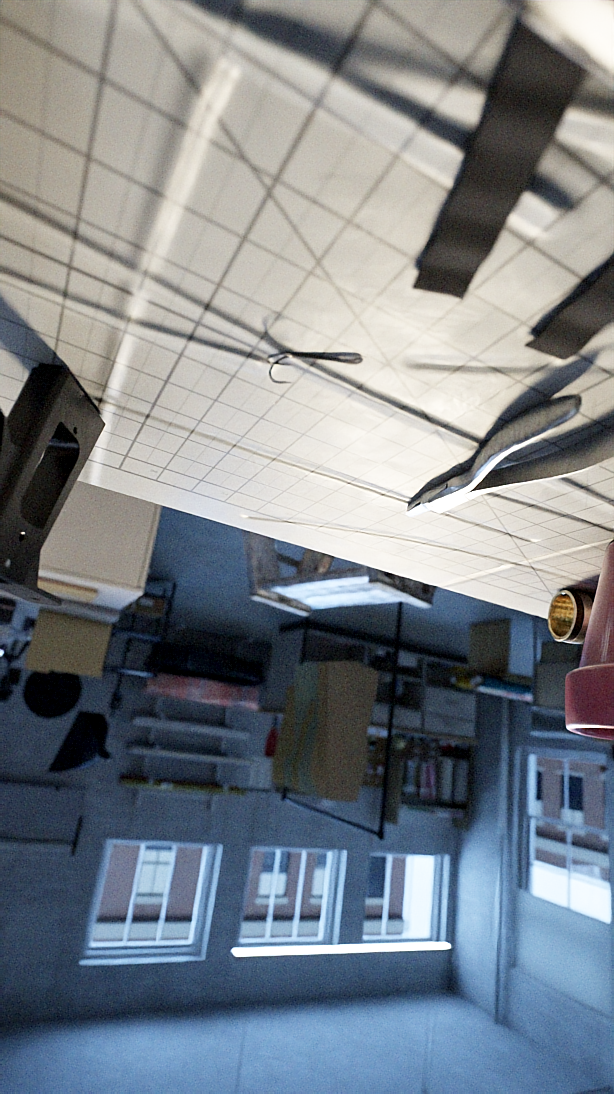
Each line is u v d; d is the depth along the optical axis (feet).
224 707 24.285
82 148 0.555
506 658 14.572
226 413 0.989
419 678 20.195
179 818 22.574
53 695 19.663
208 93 0.491
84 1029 19.040
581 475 1.029
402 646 20.052
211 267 0.677
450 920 27.298
